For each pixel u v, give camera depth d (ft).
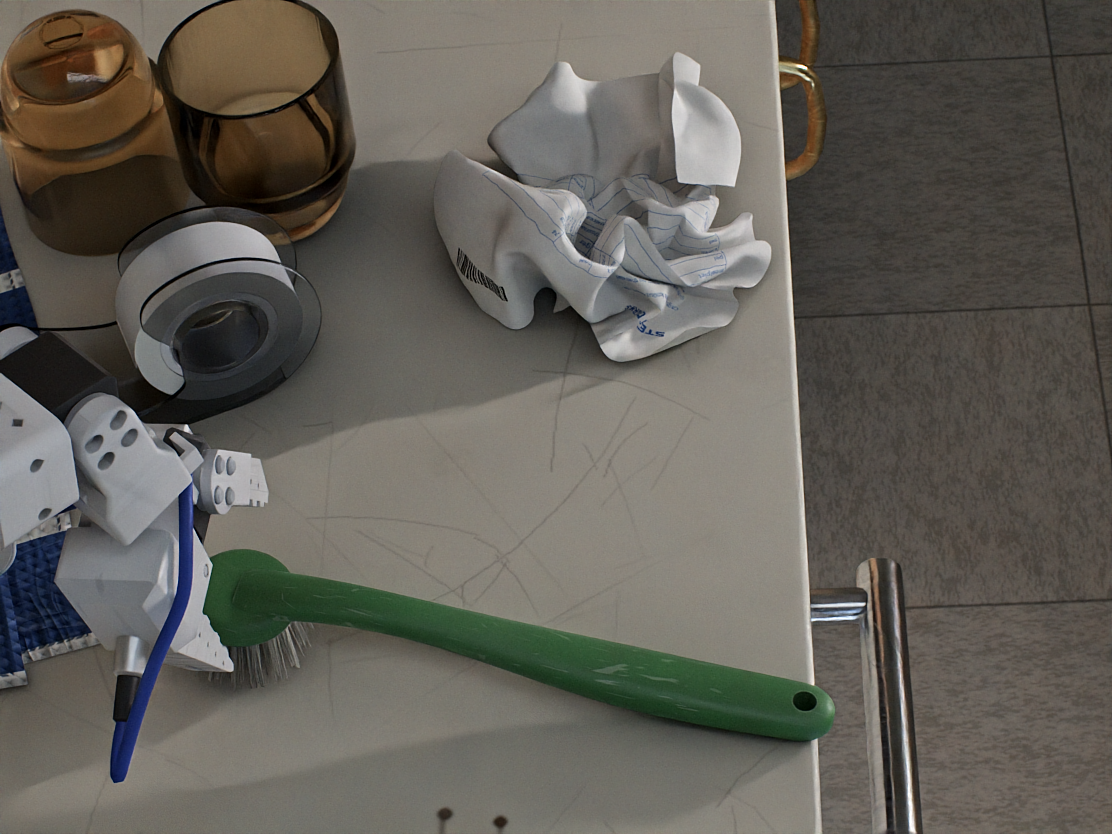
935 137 8.242
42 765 3.467
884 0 8.636
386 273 3.950
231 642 3.444
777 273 3.892
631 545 3.612
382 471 3.723
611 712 3.452
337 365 3.848
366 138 4.126
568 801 3.375
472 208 3.827
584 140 4.006
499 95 4.162
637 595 3.561
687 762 3.397
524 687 3.486
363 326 3.890
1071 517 7.322
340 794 3.407
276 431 3.782
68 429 2.739
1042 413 7.550
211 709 3.501
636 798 3.370
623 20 4.244
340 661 3.533
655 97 4.026
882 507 7.392
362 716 3.477
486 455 3.726
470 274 3.851
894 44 8.507
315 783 3.420
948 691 7.009
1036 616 7.132
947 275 7.893
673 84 3.892
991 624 7.127
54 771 3.460
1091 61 8.395
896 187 8.126
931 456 7.487
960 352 7.710
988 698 6.986
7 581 3.642
